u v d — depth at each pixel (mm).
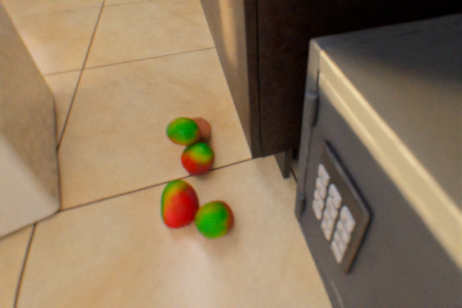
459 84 295
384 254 286
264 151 587
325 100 356
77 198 616
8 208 518
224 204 556
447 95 281
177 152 722
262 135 558
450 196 195
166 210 543
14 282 486
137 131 773
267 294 489
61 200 611
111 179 656
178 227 546
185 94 898
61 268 509
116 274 506
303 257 537
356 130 296
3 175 484
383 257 289
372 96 277
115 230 566
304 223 547
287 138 589
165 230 570
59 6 1383
